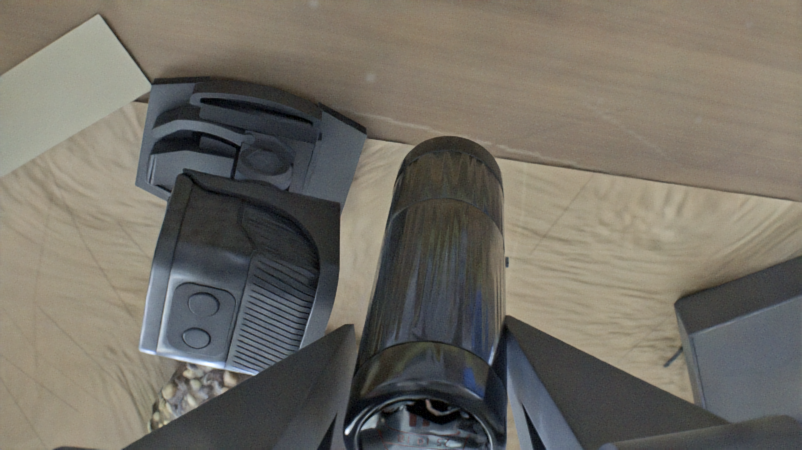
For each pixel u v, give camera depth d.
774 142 0.241
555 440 0.108
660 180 0.244
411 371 0.118
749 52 0.226
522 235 0.249
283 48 0.218
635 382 0.112
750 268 0.262
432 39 0.220
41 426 0.278
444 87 0.226
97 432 0.280
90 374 0.267
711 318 0.251
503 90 0.228
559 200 0.244
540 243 0.251
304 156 0.222
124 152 0.229
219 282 0.168
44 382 0.268
